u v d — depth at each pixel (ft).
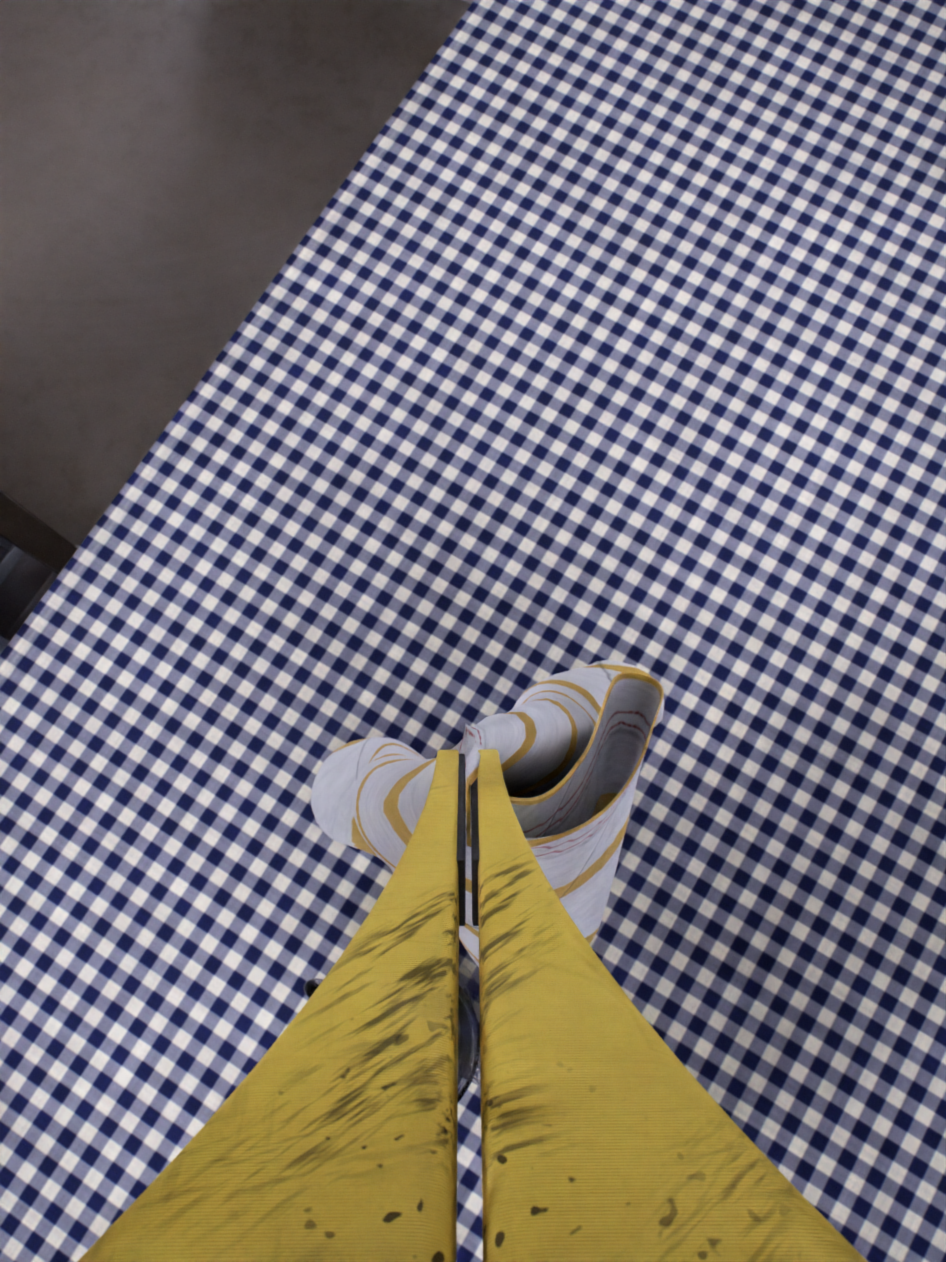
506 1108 0.387
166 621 2.014
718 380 2.096
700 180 2.205
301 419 2.105
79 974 1.864
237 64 5.723
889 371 2.089
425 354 2.130
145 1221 0.348
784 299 2.134
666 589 1.997
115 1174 1.785
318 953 1.859
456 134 2.251
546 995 0.437
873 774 1.903
